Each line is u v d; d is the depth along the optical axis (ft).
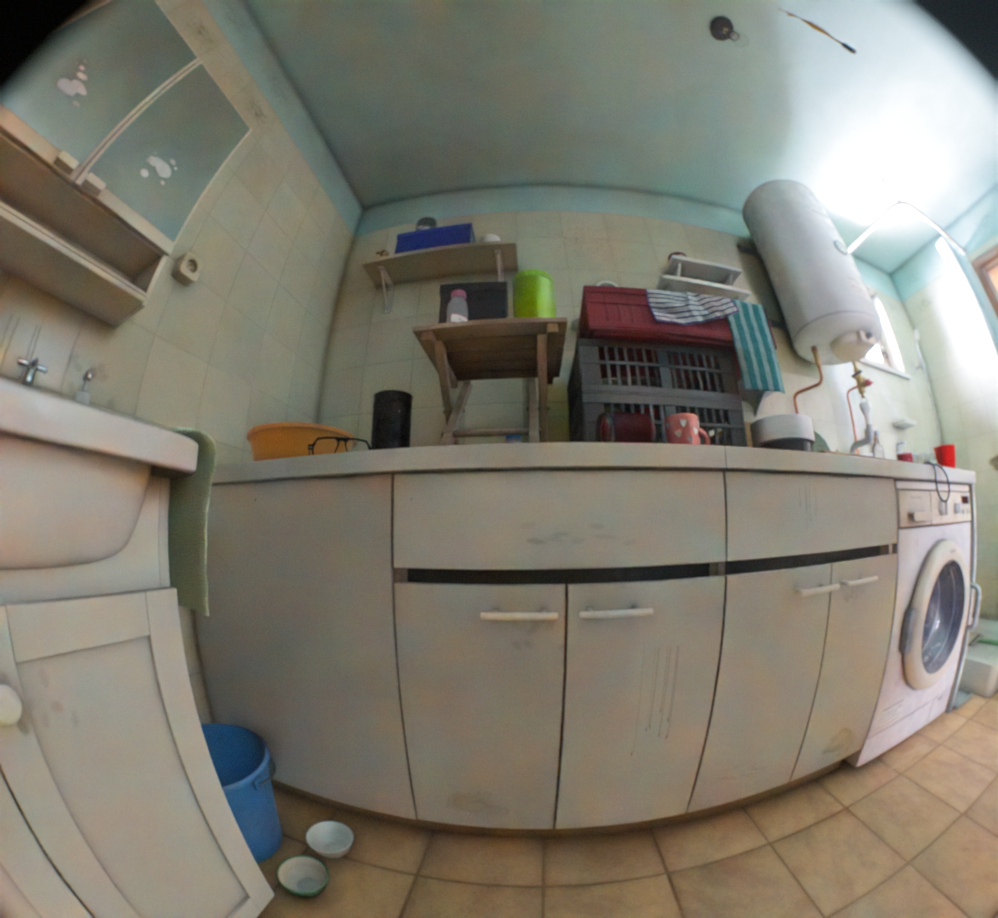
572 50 1.668
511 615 1.758
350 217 4.153
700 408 2.367
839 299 2.370
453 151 3.462
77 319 0.876
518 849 1.839
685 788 1.709
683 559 1.835
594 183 4.057
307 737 1.952
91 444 0.540
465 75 2.107
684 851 1.537
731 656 1.762
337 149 3.037
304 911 0.961
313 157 2.755
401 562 1.968
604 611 1.728
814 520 1.758
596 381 2.429
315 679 1.971
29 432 0.320
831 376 3.598
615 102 2.406
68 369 0.914
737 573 1.962
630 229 4.002
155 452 0.808
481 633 1.905
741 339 2.188
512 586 1.908
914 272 2.752
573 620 1.868
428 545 1.960
